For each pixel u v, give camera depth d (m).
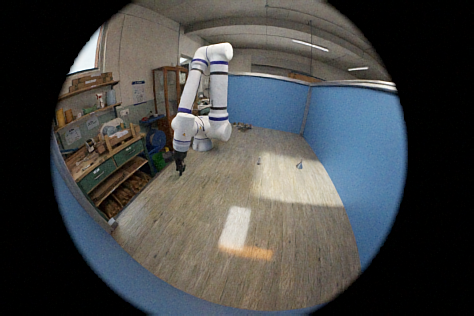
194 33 2.025
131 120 1.580
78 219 0.101
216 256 0.360
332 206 0.531
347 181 0.540
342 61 2.090
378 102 0.266
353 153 0.518
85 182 0.544
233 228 0.477
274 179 0.774
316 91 1.124
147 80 1.651
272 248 0.385
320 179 0.760
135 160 1.362
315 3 0.512
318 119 1.098
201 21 1.708
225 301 0.199
